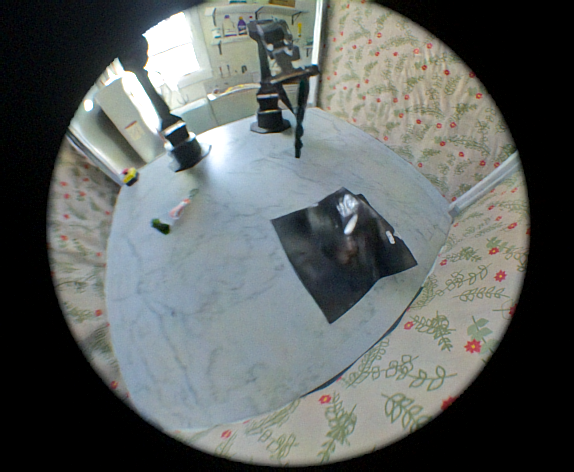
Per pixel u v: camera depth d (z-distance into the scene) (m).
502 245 0.081
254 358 0.179
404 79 0.252
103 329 0.132
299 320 0.214
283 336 0.200
